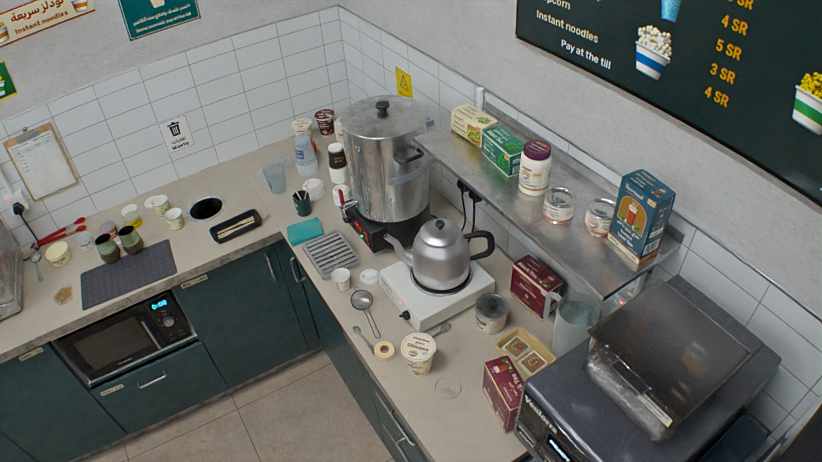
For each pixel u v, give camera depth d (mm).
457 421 1346
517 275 1587
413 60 1841
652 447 785
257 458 2176
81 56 1749
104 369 1914
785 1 670
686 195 1044
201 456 2180
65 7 1613
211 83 2112
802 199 798
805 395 900
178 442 2231
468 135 1425
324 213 2028
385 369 1484
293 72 2294
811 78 684
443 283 1559
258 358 2331
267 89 2271
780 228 860
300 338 2410
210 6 1933
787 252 862
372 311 1650
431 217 1975
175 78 2012
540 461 971
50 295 1753
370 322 1617
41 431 1847
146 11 1800
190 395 2222
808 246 815
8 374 1628
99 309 1697
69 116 1836
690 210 1049
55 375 1757
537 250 1631
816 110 696
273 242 1976
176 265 1850
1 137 1706
